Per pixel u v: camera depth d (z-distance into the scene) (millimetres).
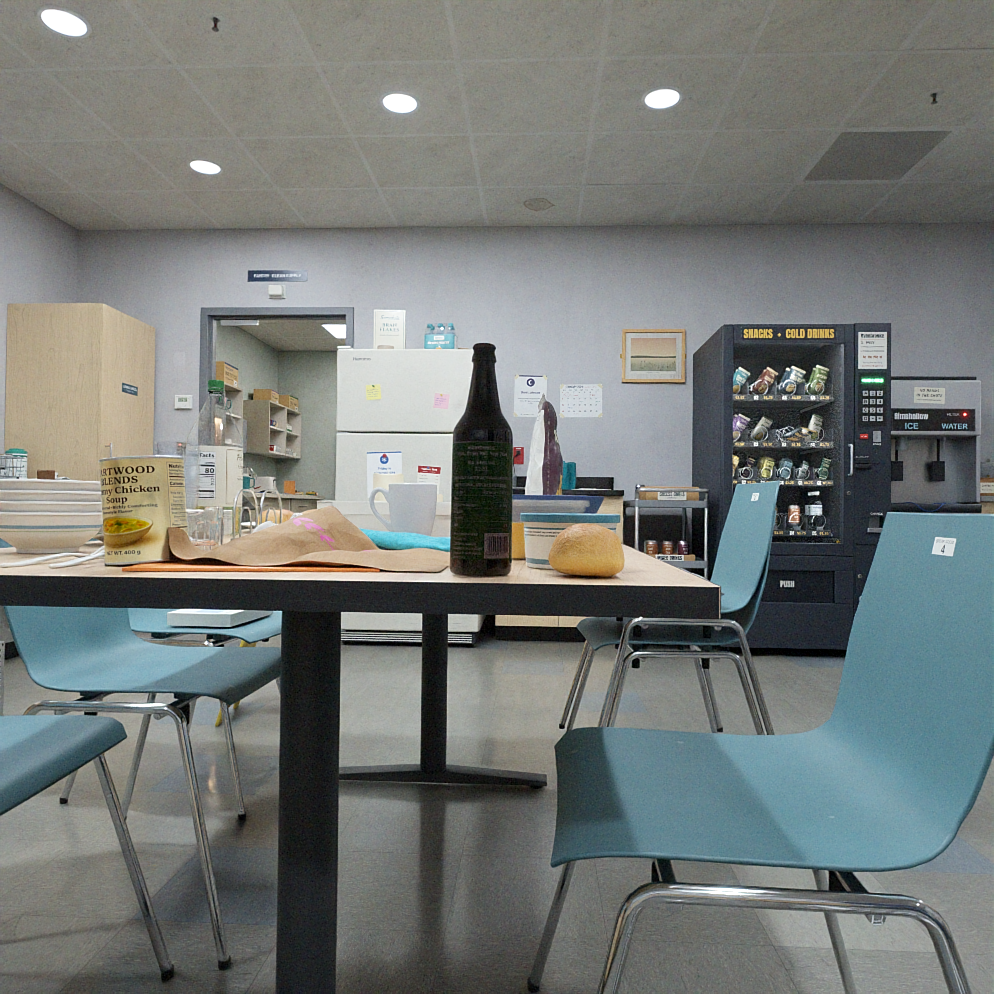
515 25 2864
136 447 4740
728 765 1011
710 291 4834
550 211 4654
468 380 4117
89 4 2769
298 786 912
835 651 4150
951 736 799
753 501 2117
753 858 724
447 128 3649
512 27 2876
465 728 2635
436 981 1231
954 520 901
